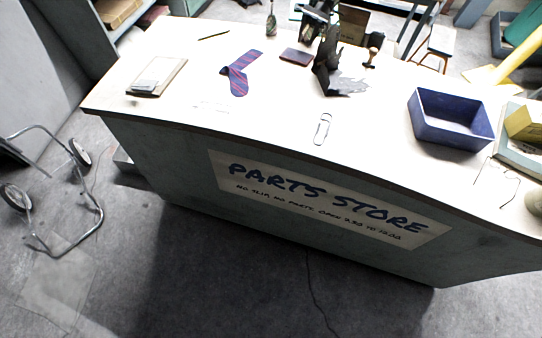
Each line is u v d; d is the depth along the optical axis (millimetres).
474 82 2038
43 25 1496
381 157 660
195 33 871
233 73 757
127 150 1046
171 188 1317
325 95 728
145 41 866
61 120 1867
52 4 1376
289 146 669
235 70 757
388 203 783
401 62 814
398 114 717
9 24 1350
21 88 1492
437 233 825
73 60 1761
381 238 1034
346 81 760
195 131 724
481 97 763
